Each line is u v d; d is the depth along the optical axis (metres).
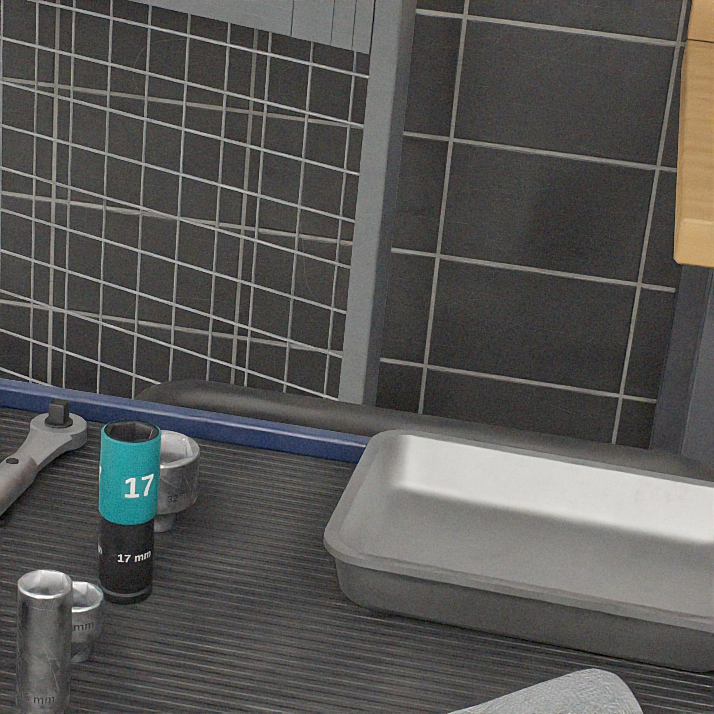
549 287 2.186
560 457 0.940
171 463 0.876
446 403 2.269
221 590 0.852
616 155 2.109
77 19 2.168
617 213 2.135
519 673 0.808
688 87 1.809
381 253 1.781
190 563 0.873
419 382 2.265
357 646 0.816
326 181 2.187
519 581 0.877
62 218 2.270
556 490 0.940
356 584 0.835
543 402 2.244
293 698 0.773
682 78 1.940
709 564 0.911
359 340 1.815
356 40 1.712
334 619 0.836
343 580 0.841
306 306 2.254
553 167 2.128
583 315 2.191
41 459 0.935
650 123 2.087
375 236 1.767
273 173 2.196
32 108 2.221
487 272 2.193
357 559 0.822
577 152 2.116
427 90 2.121
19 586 0.706
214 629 0.819
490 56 2.092
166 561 0.872
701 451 1.519
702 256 1.409
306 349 2.276
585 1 2.048
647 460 1.041
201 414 1.004
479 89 2.109
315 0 1.722
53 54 2.190
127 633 0.809
